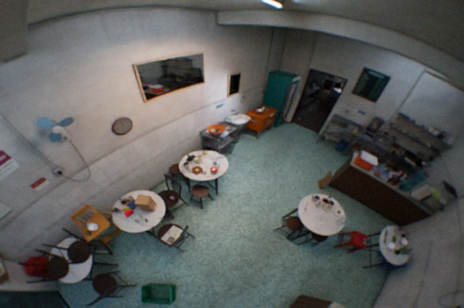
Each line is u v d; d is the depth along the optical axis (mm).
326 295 1746
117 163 2235
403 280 1307
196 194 2655
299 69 3261
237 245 2476
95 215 2292
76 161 1723
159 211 2151
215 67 2236
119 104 1672
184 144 3098
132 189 2841
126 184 2649
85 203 2198
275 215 2798
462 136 1283
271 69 3371
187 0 838
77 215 2016
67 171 1699
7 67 602
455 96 1049
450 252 834
